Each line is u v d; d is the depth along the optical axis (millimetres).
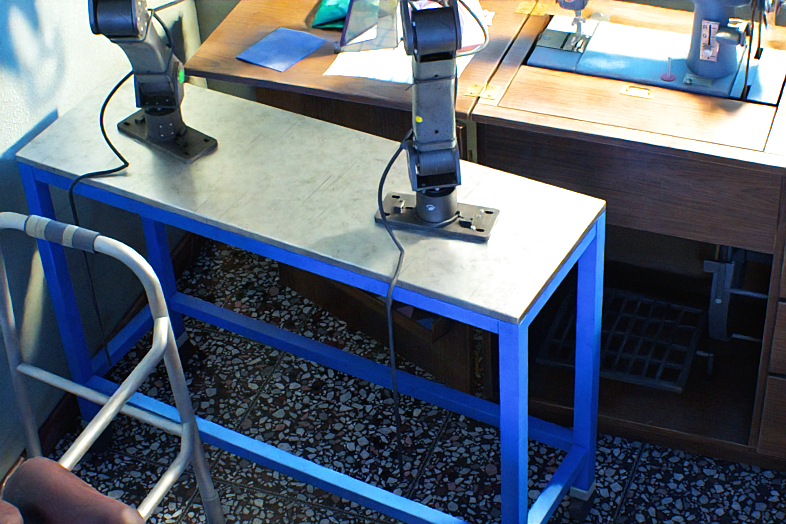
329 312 3342
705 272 3292
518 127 2684
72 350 2985
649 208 2713
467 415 2944
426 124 2354
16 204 2906
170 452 3162
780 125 2623
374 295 3125
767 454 2938
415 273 2390
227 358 3375
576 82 2759
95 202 3191
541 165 2743
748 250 2975
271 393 3282
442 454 3116
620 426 3100
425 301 2382
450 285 2363
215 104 2792
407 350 3193
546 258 2400
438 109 2338
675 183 2660
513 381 2382
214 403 3268
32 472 1754
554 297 3351
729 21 2642
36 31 2856
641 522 2941
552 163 2732
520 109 2702
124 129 2732
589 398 2743
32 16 2833
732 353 3179
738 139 2597
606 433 3127
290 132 2708
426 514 2723
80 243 2339
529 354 3216
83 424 3122
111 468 3134
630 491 3005
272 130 2716
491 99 2731
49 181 2706
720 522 2926
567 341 3136
